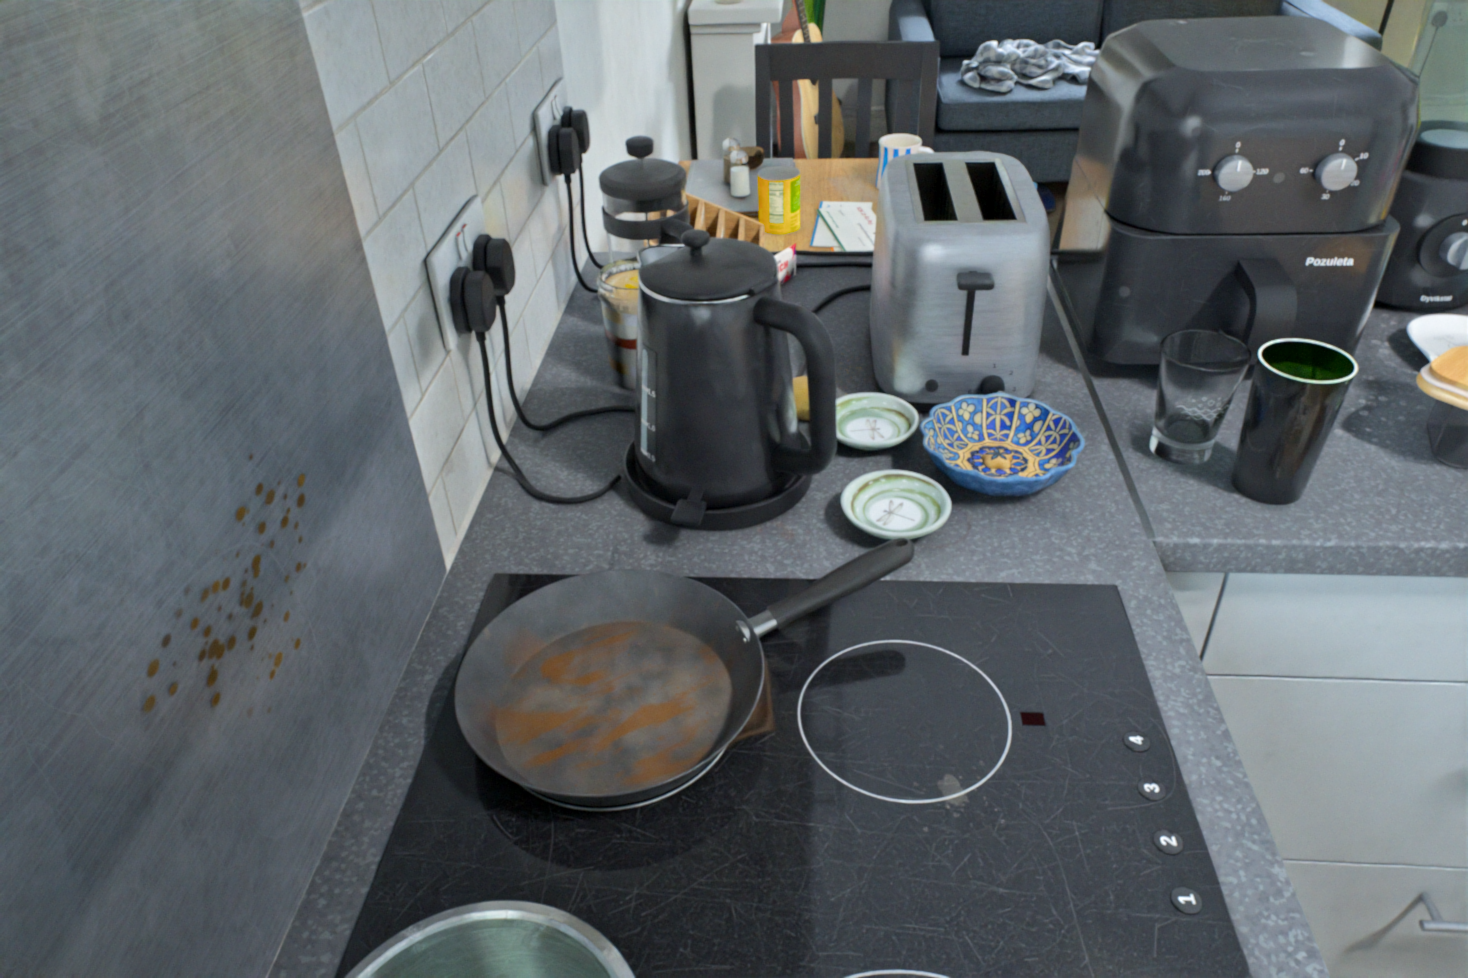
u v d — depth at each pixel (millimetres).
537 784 709
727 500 933
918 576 881
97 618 466
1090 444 1031
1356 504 939
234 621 575
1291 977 595
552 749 733
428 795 710
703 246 903
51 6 436
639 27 1927
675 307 850
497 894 647
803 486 967
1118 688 765
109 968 478
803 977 598
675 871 656
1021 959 602
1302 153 964
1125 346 1090
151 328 501
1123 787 695
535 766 721
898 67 2327
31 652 428
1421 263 1181
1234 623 984
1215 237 1016
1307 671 1013
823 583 790
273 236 612
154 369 504
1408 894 1202
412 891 651
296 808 647
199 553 542
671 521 894
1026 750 722
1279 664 1011
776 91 3764
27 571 425
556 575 890
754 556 910
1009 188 1073
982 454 1004
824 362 835
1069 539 914
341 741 707
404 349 817
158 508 508
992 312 1012
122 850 486
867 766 716
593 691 775
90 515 461
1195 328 1072
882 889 640
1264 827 674
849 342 1218
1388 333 1188
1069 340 1202
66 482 446
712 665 792
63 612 445
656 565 905
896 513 937
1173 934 611
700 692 771
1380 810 1122
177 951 529
